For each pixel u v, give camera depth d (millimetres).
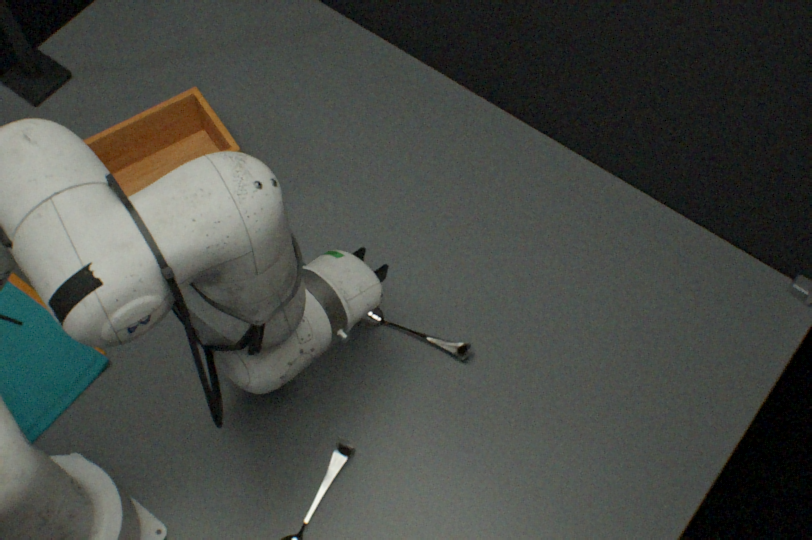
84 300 569
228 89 1159
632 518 918
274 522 915
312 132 1130
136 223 582
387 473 937
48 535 756
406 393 976
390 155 1115
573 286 1034
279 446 950
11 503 673
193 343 637
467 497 927
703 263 1048
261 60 1181
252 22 1209
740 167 962
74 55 1183
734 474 1833
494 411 968
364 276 877
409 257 1051
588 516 918
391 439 954
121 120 1137
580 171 1105
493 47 1071
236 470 939
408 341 1004
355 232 1066
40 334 997
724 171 981
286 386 980
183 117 1081
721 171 984
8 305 1011
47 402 966
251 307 687
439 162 1110
